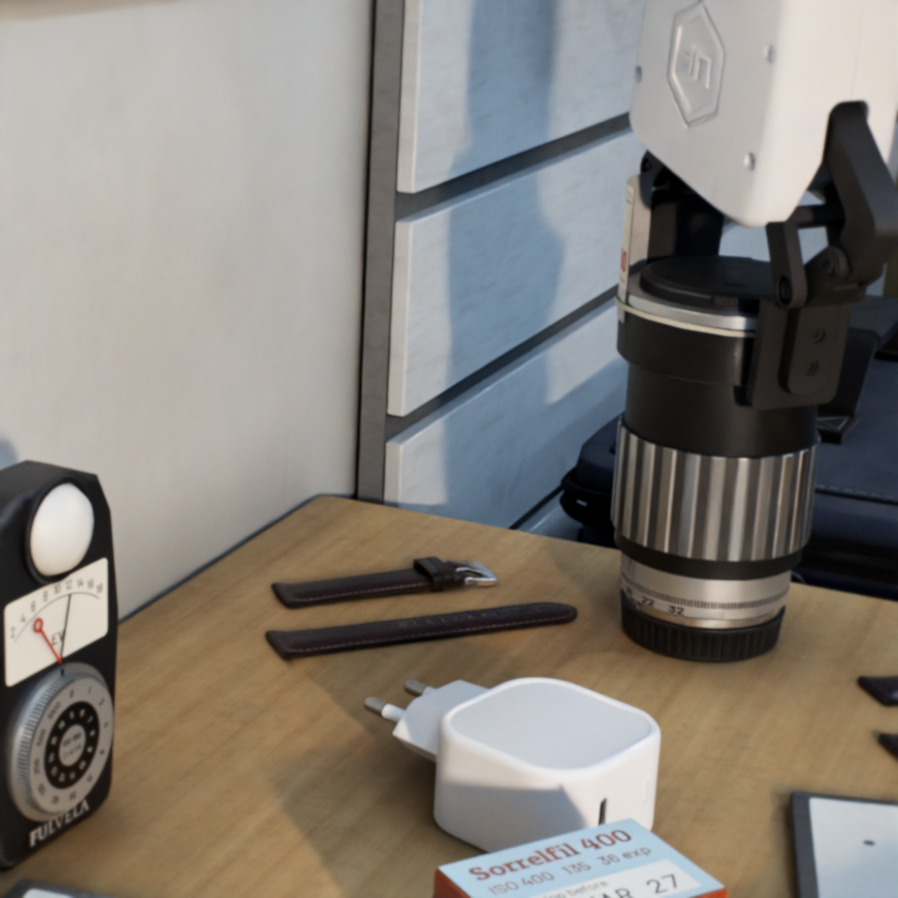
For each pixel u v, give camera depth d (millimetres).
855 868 568
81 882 550
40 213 641
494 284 970
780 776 631
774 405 667
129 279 699
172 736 637
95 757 569
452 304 922
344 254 863
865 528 860
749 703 683
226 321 772
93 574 559
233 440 794
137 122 687
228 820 587
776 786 625
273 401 822
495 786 568
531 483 1075
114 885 549
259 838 578
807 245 1650
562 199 1045
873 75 614
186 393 751
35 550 530
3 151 616
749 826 599
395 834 584
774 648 729
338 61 826
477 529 834
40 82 629
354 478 913
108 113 669
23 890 535
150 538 744
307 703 666
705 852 583
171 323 732
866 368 973
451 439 950
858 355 976
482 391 982
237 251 771
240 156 760
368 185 874
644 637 722
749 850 585
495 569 791
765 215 626
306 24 793
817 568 870
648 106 684
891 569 858
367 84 856
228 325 774
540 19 969
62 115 643
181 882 552
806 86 607
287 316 821
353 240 869
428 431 921
